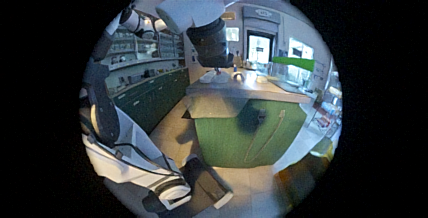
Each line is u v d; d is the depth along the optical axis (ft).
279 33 4.898
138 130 0.620
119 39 1.551
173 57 5.899
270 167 2.312
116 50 1.651
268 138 1.507
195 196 1.443
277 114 1.181
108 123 0.275
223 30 0.402
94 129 0.167
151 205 0.751
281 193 1.290
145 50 3.472
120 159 0.225
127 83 3.110
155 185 0.553
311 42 3.728
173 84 6.083
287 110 1.104
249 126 1.403
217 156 2.153
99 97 0.214
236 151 1.889
